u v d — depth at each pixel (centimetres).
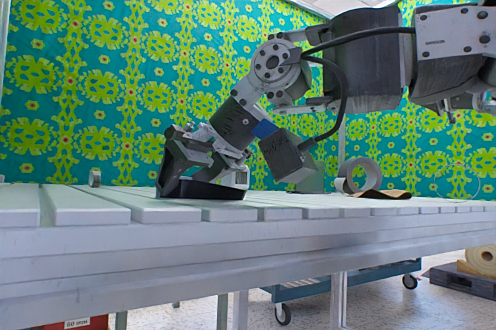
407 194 72.3
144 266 24.7
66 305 21.7
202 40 107.8
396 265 257.0
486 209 59.2
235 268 30.6
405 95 121.3
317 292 194.0
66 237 20.9
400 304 223.6
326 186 139.4
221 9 112.3
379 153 129.1
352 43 29.9
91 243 21.8
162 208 25.1
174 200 36.2
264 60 32.6
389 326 186.7
